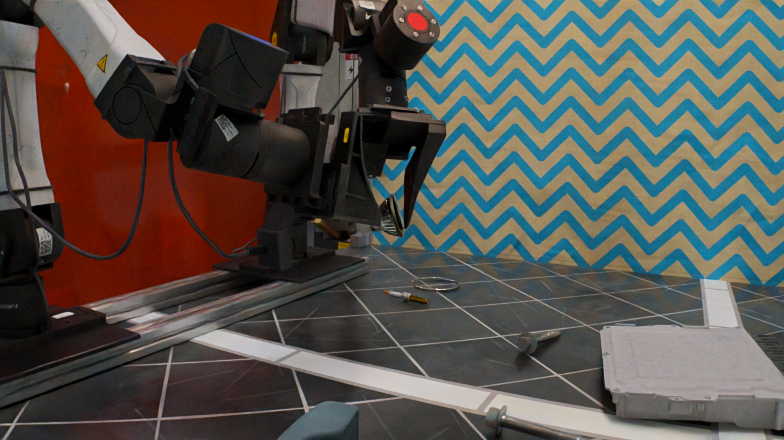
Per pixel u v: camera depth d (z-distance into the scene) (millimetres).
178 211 1992
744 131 998
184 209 490
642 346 602
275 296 873
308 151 523
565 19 1134
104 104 472
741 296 934
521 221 1235
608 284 1032
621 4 1076
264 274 925
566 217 1188
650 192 1100
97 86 471
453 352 696
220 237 2201
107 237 1726
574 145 1161
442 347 713
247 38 435
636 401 504
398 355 685
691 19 1016
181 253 2022
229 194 2233
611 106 1115
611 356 589
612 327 685
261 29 2293
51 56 1482
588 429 497
